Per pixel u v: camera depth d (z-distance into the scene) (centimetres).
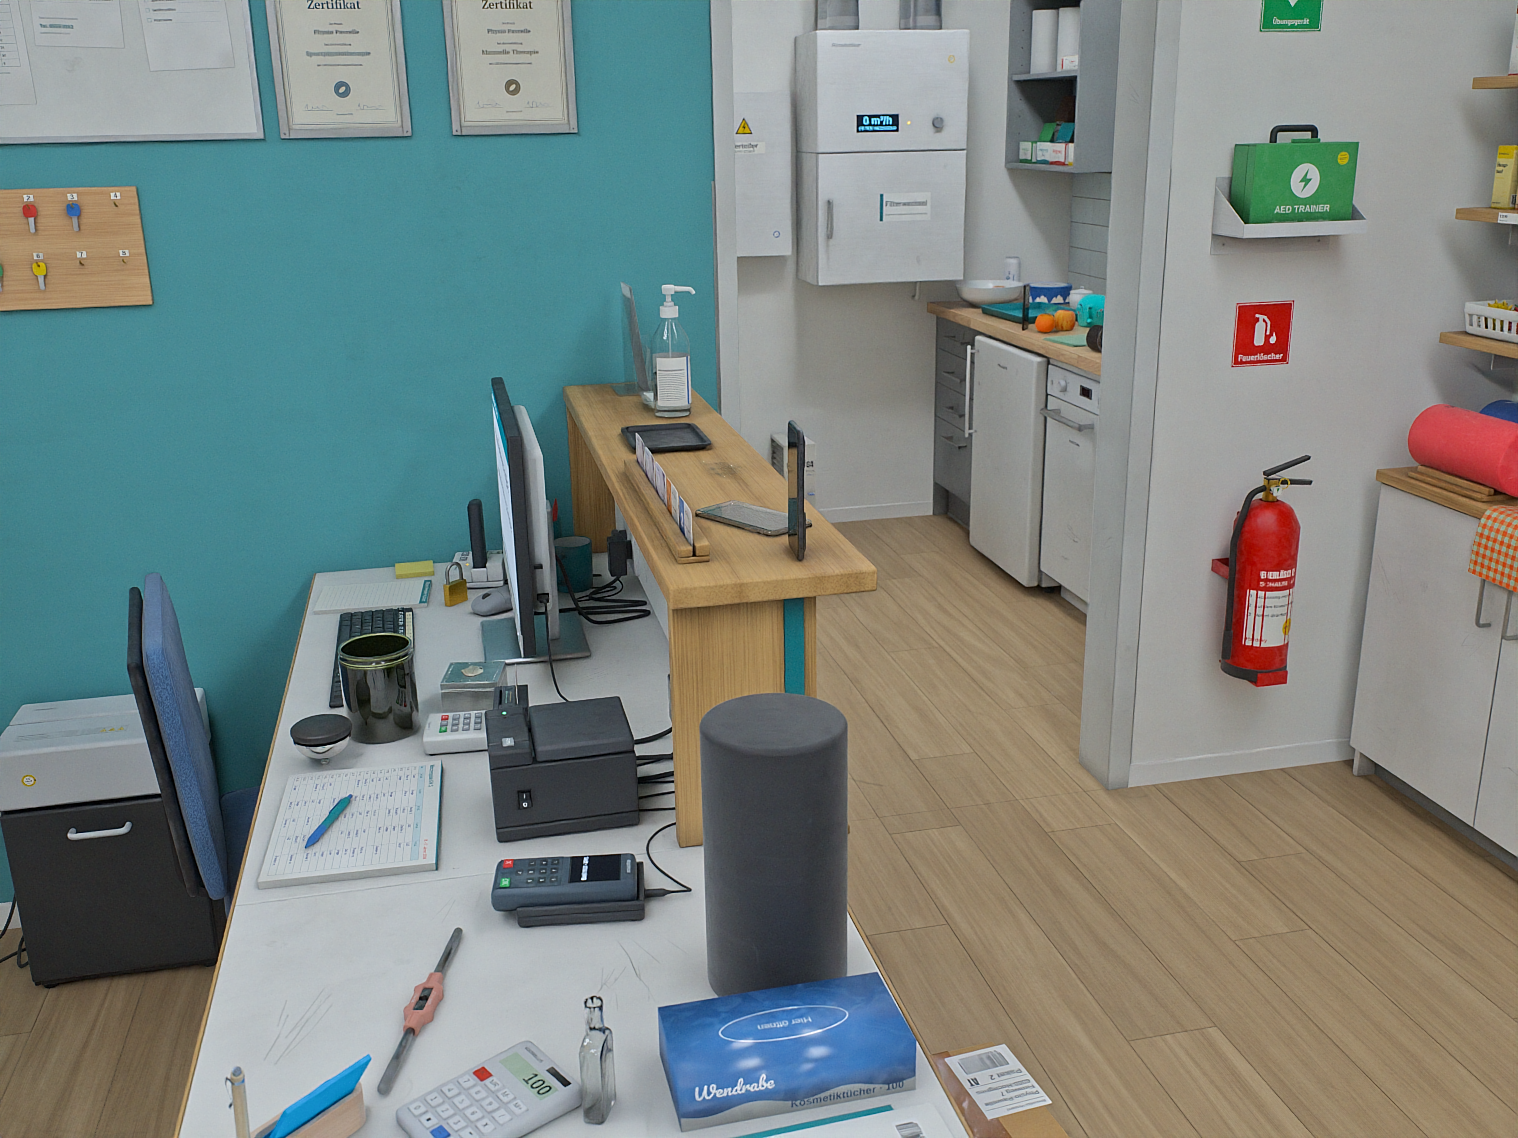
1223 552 339.1
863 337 568.5
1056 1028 259.6
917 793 350.9
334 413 283.1
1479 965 276.3
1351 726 362.9
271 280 273.1
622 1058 137.4
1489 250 331.2
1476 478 307.1
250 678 295.0
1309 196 304.9
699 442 234.7
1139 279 313.0
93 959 275.3
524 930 159.6
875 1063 130.2
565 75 273.8
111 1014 268.9
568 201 281.2
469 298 282.4
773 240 537.8
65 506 276.8
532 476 219.7
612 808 180.7
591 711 186.4
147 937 276.4
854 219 520.7
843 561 171.2
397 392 284.6
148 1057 256.2
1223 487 333.9
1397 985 270.5
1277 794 347.0
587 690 226.8
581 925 160.3
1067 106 543.9
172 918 276.4
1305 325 326.2
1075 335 472.4
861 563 170.3
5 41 250.2
